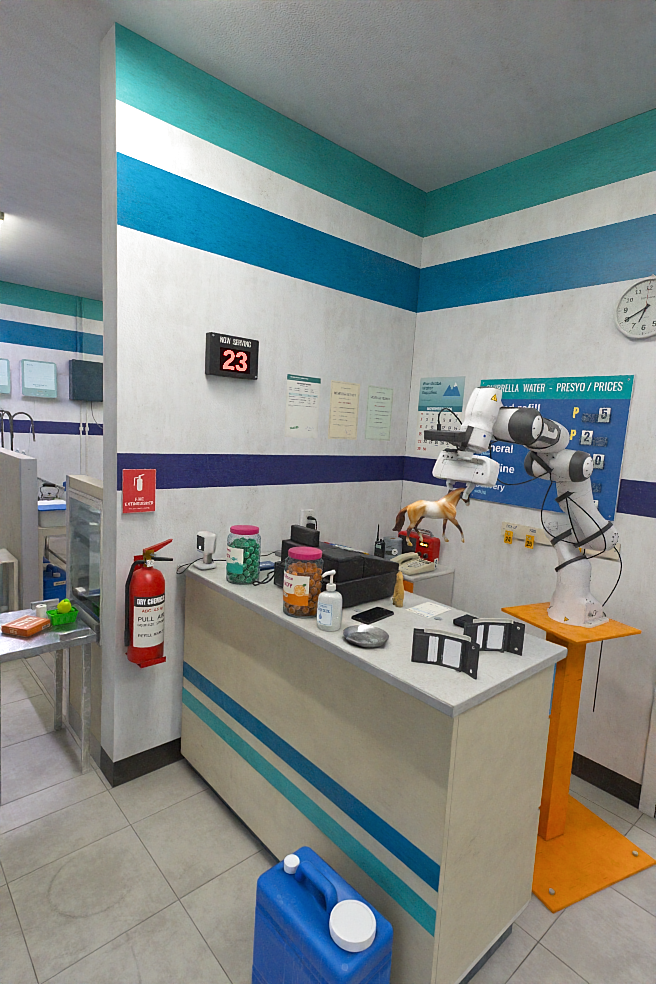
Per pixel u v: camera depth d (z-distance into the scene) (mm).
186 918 1677
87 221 3754
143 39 1909
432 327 2974
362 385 2849
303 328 2539
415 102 2172
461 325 2835
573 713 2029
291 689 1739
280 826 1819
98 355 6465
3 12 1849
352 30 1809
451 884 1360
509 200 2607
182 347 2154
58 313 6122
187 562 2303
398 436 3101
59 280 5531
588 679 2425
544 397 2501
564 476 1748
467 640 1388
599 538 1865
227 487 2383
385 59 1937
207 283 2187
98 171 2969
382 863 1462
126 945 1587
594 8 1674
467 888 1420
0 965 1521
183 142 2047
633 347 2228
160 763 2358
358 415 2862
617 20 1716
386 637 1561
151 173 1984
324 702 1617
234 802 2042
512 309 2616
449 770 1281
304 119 2335
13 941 1587
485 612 2802
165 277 2069
